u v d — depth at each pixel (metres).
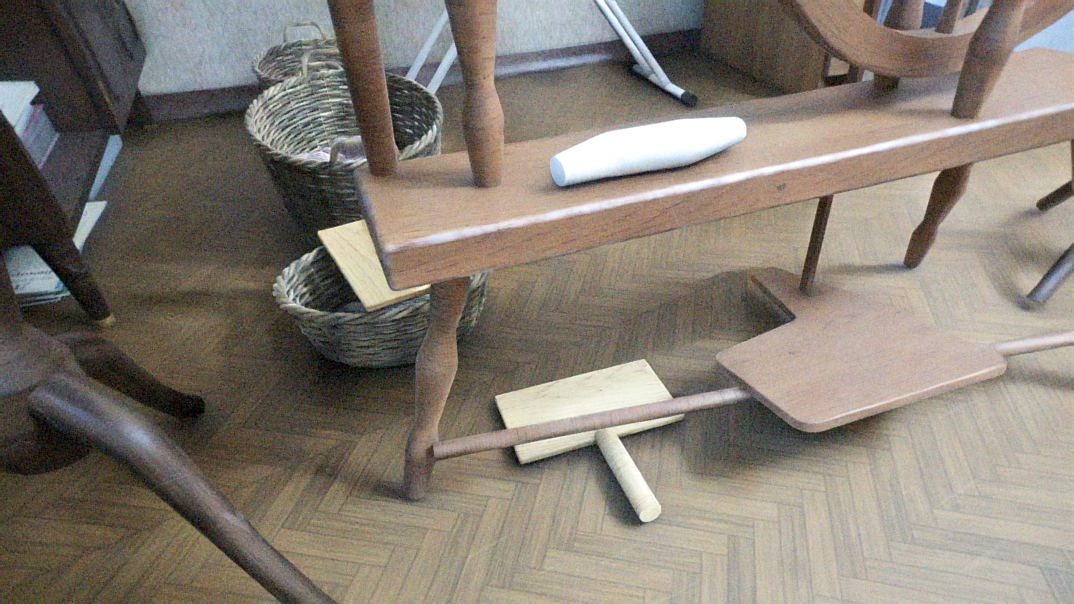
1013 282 1.028
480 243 0.502
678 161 0.555
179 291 1.063
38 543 0.701
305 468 0.764
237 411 0.842
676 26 2.041
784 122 0.646
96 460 0.785
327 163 0.956
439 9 1.779
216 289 1.065
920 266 1.070
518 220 0.506
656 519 0.697
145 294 1.058
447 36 1.821
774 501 0.713
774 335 0.810
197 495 0.538
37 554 0.691
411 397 0.853
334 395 0.860
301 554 0.675
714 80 1.841
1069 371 0.868
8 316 0.492
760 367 0.746
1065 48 1.344
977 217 1.190
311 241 1.124
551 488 0.731
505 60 1.899
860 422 0.802
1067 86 0.688
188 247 1.173
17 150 0.822
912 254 1.032
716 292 1.026
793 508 0.705
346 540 0.686
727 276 1.061
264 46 1.683
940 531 0.682
